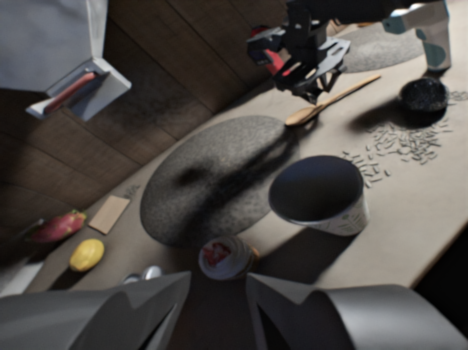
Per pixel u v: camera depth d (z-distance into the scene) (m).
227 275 0.192
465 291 0.566
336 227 0.164
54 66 0.237
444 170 0.207
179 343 0.192
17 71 0.219
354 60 0.514
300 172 0.211
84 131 0.514
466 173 0.192
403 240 0.175
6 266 0.409
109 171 0.579
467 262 0.600
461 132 0.230
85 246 0.344
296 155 0.353
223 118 0.612
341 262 0.186
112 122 0.542
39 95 0.440
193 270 0.253
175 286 0.062
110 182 0.590
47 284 0.372
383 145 0.285
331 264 0.188
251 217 0.290
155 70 0.547
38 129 0.458
